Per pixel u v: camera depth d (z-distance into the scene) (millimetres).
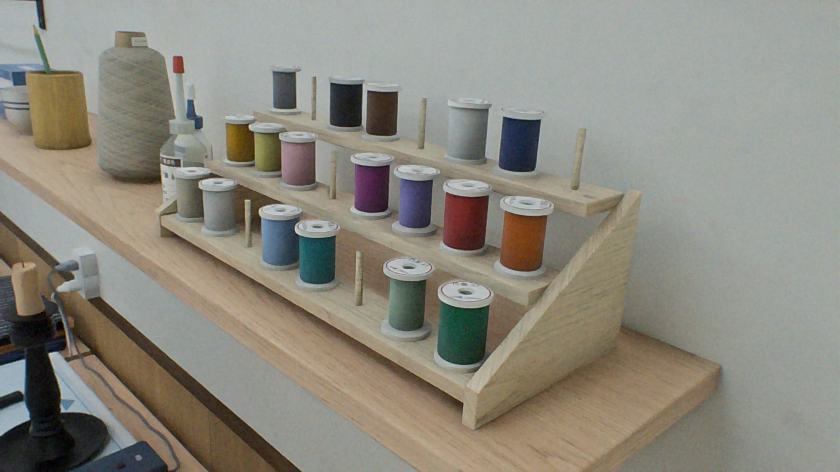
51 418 1026
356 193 510
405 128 647
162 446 1166
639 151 479
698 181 452
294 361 445
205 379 1102
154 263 585
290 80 651
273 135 598
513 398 397
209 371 1084
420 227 479
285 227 513
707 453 486
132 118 782
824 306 412
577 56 499
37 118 936
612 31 476
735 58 421
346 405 410
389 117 556
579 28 494
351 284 504
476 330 387
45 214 1580
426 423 381
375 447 788
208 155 768
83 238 1413
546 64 520
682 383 437
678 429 499
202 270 571
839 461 423
